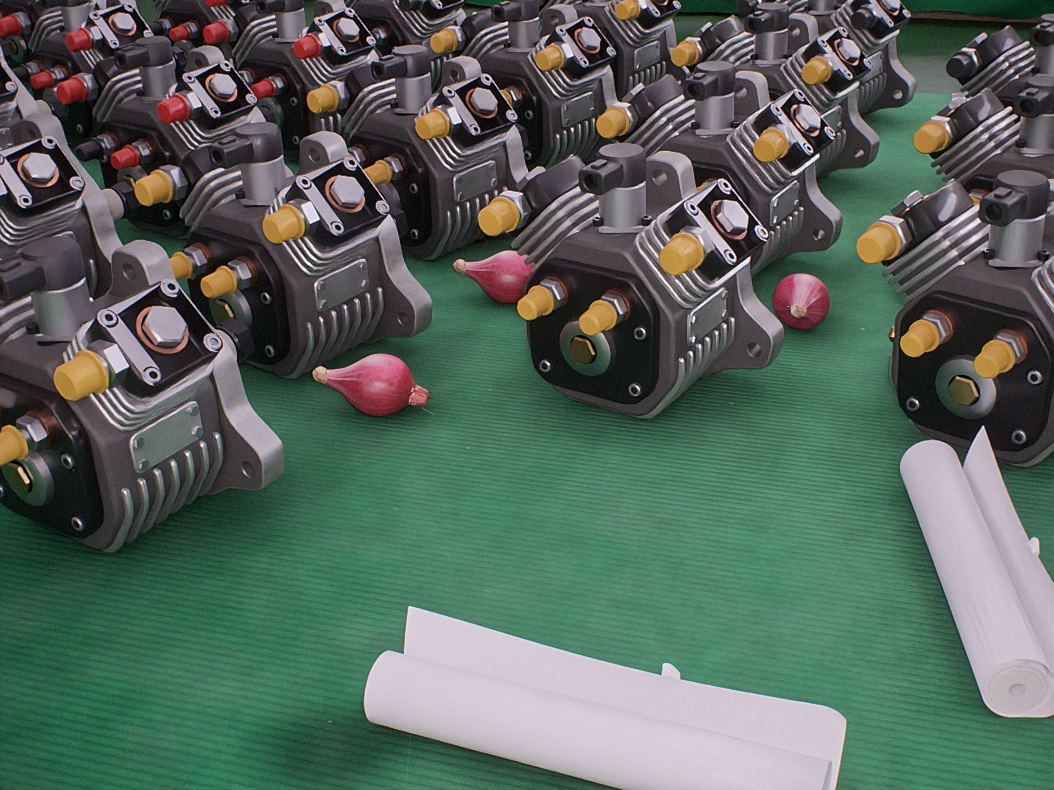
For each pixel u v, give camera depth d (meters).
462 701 0.539
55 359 0.642
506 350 0.892
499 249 1.057
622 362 0.772
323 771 0.542
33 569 0.677
